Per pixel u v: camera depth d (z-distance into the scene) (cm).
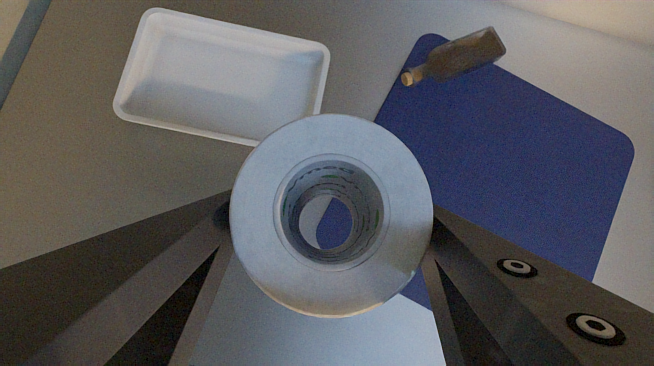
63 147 40.4
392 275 7.6
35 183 39.3
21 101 41.0
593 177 45.5
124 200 39.9
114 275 5.1
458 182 43.7
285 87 43.9
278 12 46.2
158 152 41.3
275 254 7.6
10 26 43.0
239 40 43.7
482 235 7.3
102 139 41.0
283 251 7.6
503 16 49.3
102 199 39.7
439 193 43.2
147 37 41.9
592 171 45.7
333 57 45.7
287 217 9.6
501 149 45.1
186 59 43.4
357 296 7.5
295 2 46.7
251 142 39.6
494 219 43.2
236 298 38.9
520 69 47.9
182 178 40.9
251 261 7.5
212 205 8.1
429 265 8.6
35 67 41.9
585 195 44.9
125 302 5.1
